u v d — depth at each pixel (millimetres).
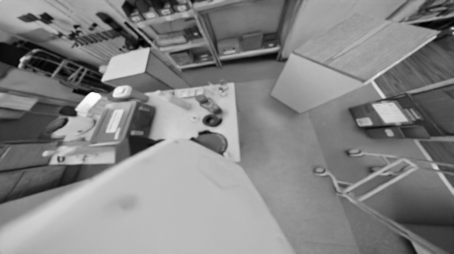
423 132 840
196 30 1308
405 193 900
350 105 1242
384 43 619
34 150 1205
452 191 860
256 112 1399
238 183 62
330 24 1086
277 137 1237
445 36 1297
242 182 67
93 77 1746
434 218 823
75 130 657
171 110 663
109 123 543
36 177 1181
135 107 562
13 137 1301
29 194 1133
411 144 1017
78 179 1444
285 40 1378
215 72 1795
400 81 1255
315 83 788
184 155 57
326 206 947
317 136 1174
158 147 52
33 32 1355
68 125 614
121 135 503
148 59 801
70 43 1432
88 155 634
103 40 1387
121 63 825
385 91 1239
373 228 854
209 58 1714
